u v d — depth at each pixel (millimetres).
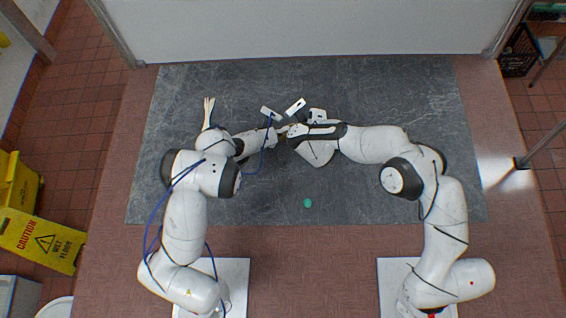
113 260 1379
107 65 3027
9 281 1949
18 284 1974
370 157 994
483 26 1552
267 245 1367
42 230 2010
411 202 1399
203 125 1631
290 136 1178
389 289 1248
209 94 1709
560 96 2564
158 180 1522
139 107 1710
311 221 1395
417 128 1546
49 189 2516
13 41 2711
